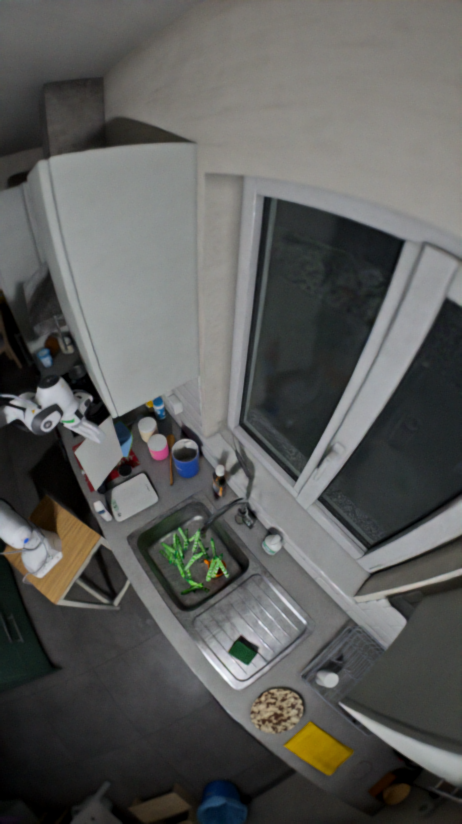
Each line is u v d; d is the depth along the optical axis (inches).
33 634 46.05
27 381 116.06
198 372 37.80
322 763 16.37
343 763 15.88
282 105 10.59
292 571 39.76
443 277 12.49
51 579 34.84
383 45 4.29
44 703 36.00
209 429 47.51
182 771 28.39
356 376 22.84
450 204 7.91
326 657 29.22
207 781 26.36
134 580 37.60
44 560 35.12
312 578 38.86
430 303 14.01
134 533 42.88
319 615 34.61
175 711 41.73
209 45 9.61
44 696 37.57
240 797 22.21
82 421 34.12
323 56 6.64
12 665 30.58
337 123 9.33
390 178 9.41
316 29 5.33
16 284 59.54
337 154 10.62
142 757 30.35
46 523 41.27
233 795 20.64
